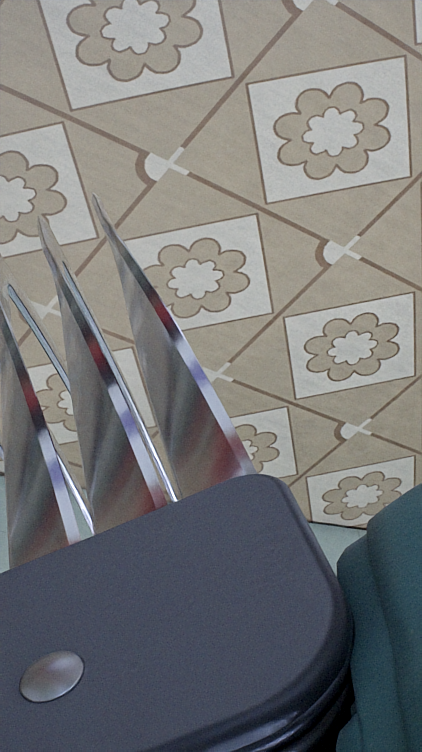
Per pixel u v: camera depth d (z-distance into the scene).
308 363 1.702
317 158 1.395
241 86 1.302
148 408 1.752
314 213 1.467
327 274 1.557
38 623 0.076
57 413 1.742
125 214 1.442
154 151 1.367
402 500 0.077
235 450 0.090
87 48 1.243
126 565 0.079
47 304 1.557
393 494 2.007
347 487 1.974
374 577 0.072
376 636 0.066
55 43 1.234
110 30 1.227
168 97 1.306
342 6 1.223
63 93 1.289
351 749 0.059
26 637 0.076
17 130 1.324
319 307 1.608
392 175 1.426
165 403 0.101
